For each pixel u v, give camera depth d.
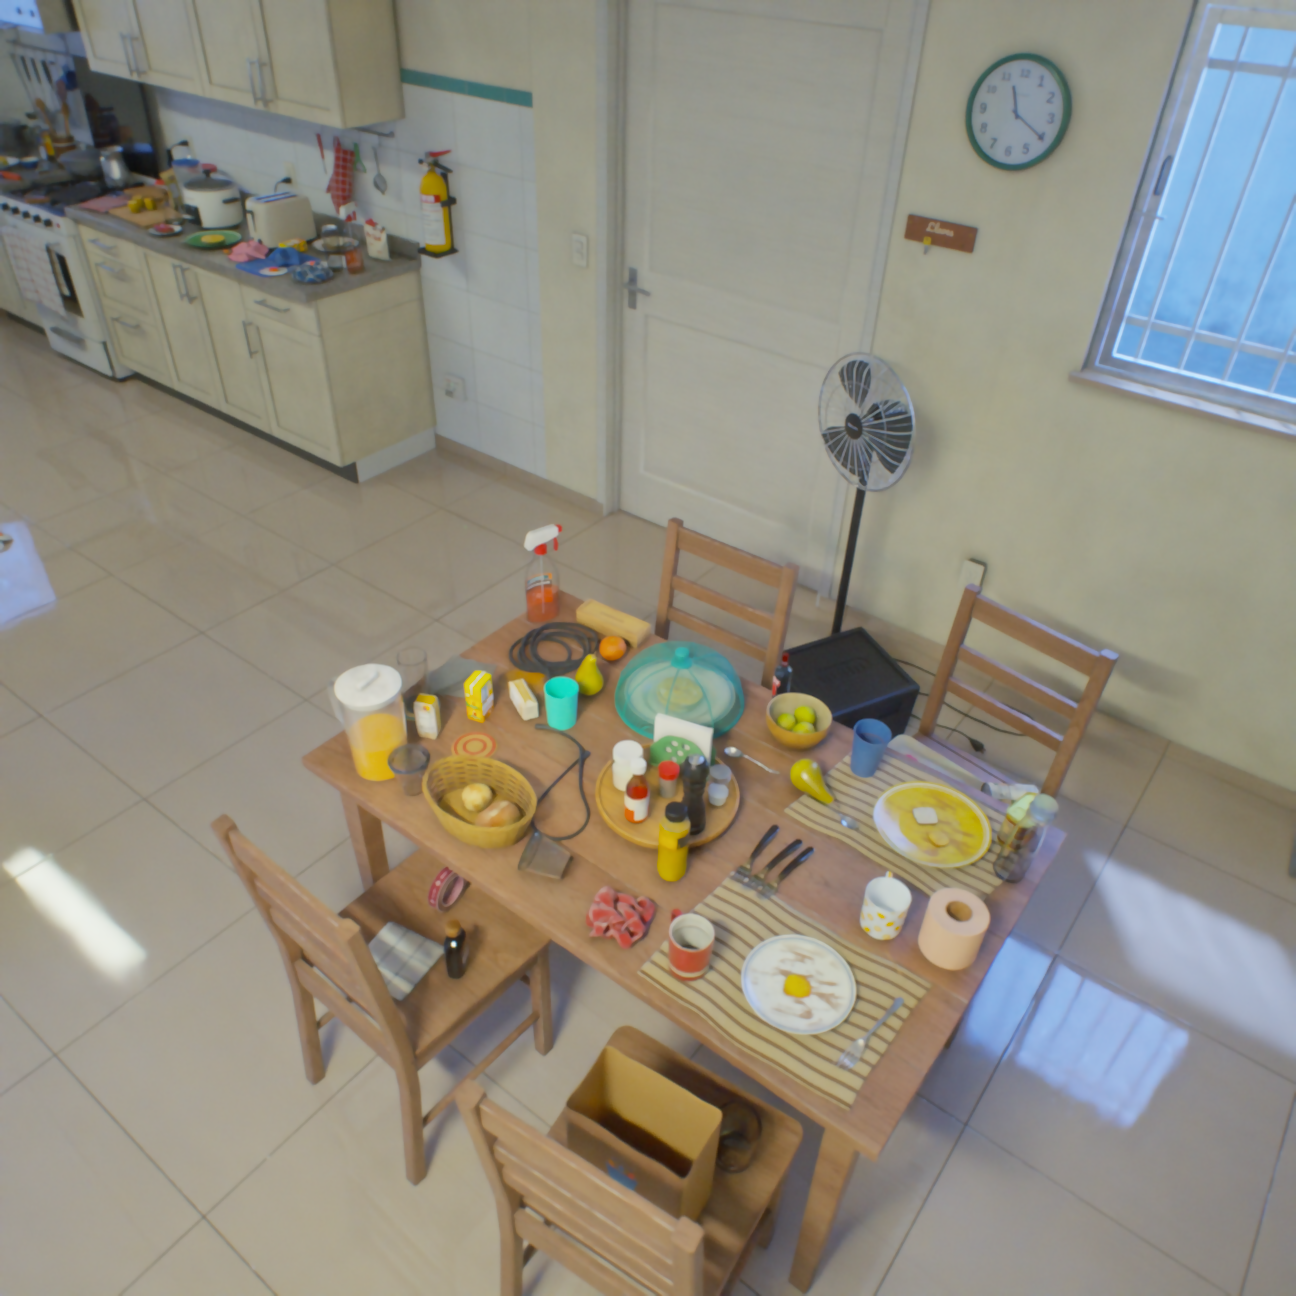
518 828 1.987
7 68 5.699
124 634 3.760
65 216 4.934
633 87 3.521
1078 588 3.321
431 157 4.022
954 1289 2.113
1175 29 2.466
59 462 4.773
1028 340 3.036
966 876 2.008
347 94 3.875
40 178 5.322
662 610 2.894
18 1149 2.279
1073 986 2.696
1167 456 2.953
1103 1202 2.260
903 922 1.876
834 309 3.473
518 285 4.186
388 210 4.440
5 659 3.625
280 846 2.989
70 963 2.659
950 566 3.576
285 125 4.582
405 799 2.128
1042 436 3.151
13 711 3.412
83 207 4.875
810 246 3.410
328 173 4.561
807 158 3.270
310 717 3.435
